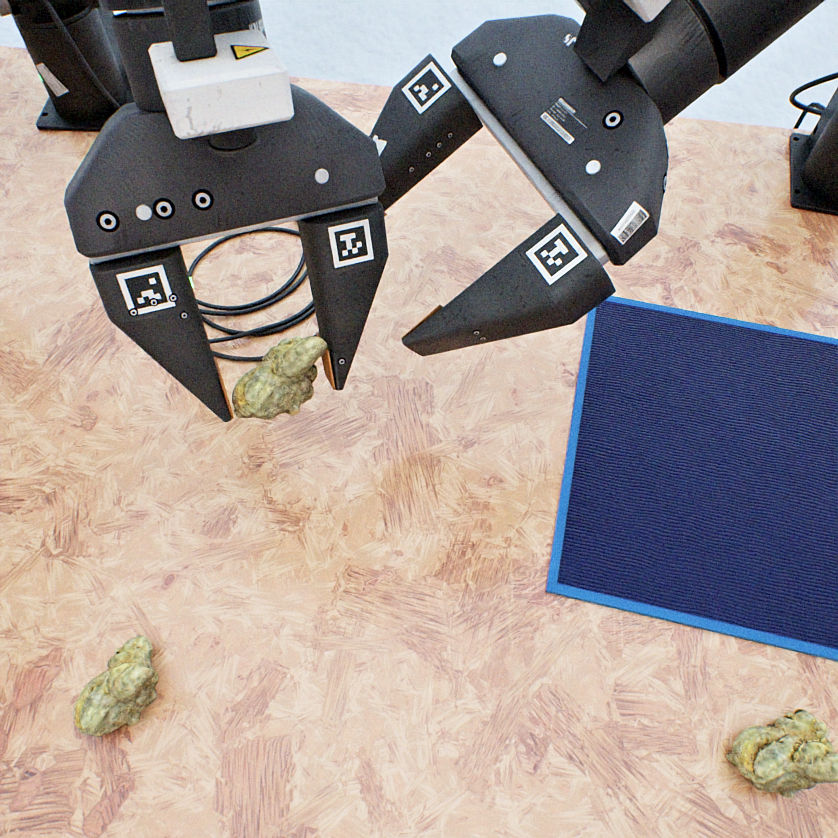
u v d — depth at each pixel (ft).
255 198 0.919
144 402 1.554
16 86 2.125
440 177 1.944
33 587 1.338
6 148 1.980
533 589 1.350
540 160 0.952
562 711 1.238
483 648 1.292
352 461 1.486
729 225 1.864
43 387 1.571
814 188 1.899
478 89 1.018
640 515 1.420
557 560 1.368
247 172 0.899
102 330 1.655
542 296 0.926
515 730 1.221
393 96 1.081
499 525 1.417
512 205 1.892
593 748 1.208
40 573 1.352
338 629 1.306
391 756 1.197
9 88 2.120
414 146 1.066
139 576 1.352
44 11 1.782
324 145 0.915
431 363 1.620
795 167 1.965
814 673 1.277
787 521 1.418
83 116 2.005
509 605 1.333
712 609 1.323
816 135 1.959
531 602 1.337
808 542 1.395
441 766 1.190
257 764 1.188
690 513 1.424
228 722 1.221
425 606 1.330
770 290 1.749
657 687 1.261
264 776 1.179
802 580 1.355
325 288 1.036
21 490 1.441
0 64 2.180
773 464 1.484
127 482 1.454
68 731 1.210
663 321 1.679
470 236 1.830
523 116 0.969
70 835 1.131
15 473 1.461
